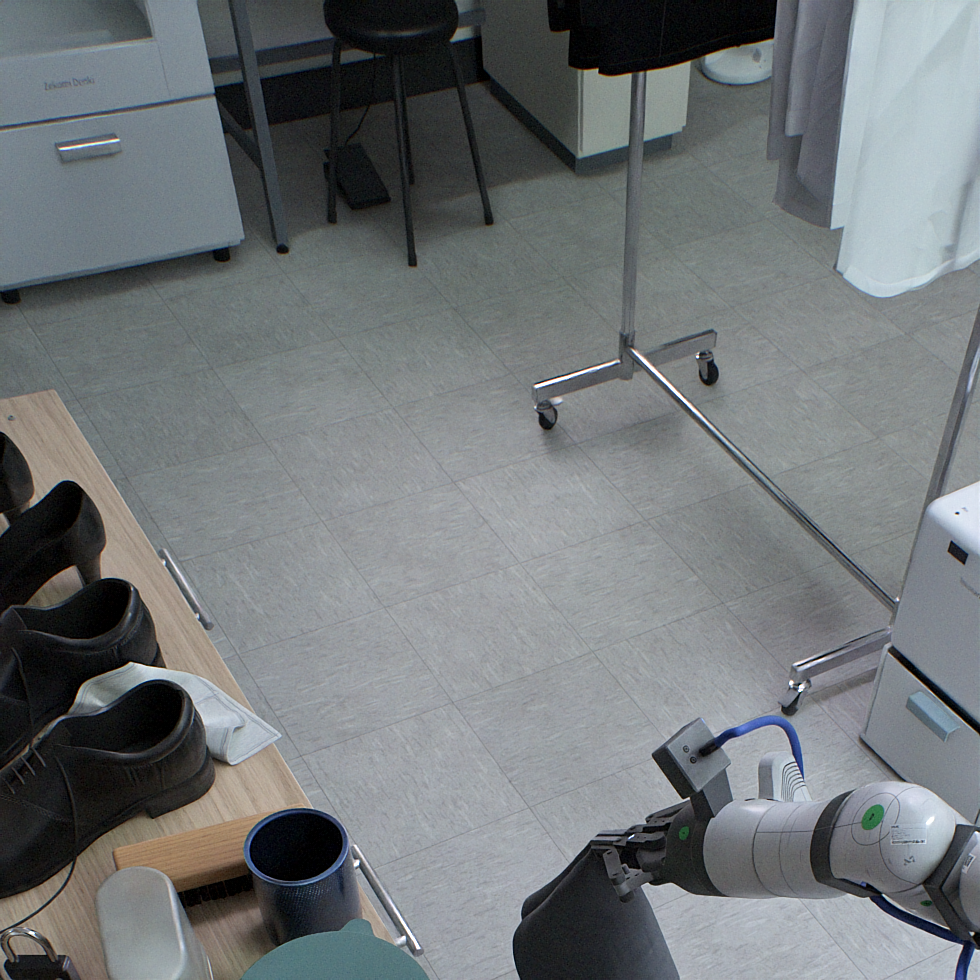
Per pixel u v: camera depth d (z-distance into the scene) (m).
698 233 3.620
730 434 3.101
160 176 3.217
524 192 3.718
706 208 3.696
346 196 3.625
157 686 1.229
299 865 1.183
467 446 3.046
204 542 2.811
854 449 3.075
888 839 0.827
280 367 3.198
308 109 3.887
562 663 2.630
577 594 2.756
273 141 3.818
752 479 3.002
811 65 1.878
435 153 3.822
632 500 2.947
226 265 3.444
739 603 2.752
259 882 1.093
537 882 2.294
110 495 1.540
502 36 3.842
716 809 0.978
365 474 2.971
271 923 1.137
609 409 3.147
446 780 2.432
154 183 3.221
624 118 3.692
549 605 2.733
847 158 1.875
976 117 1.955
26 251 3.190
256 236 3.531
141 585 1.451
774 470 3.024
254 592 2.725
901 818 0.826
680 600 2.753
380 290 3.411
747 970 2.193
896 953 2.223
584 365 3.250
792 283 3.486
